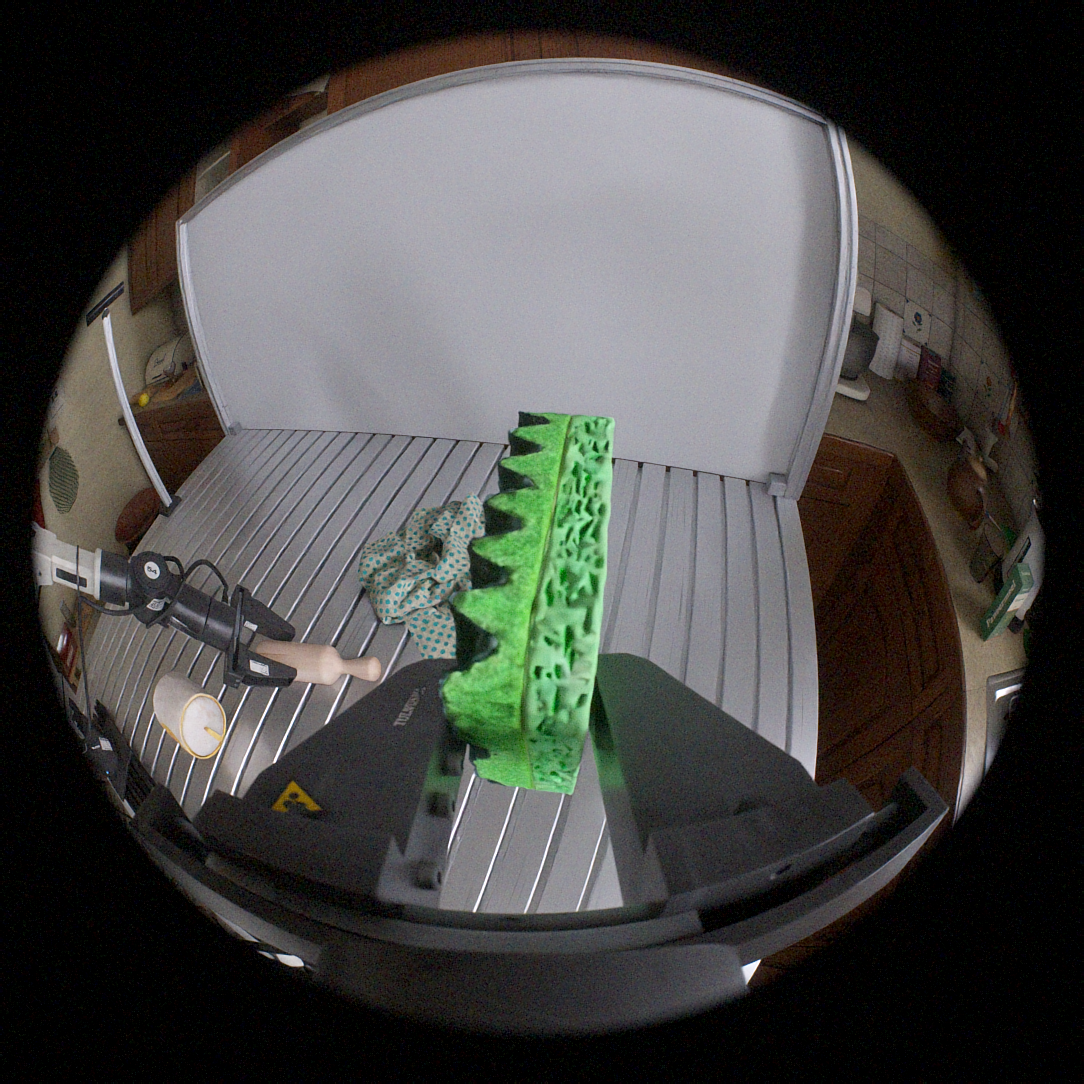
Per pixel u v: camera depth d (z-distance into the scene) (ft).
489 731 0.302
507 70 0.863
